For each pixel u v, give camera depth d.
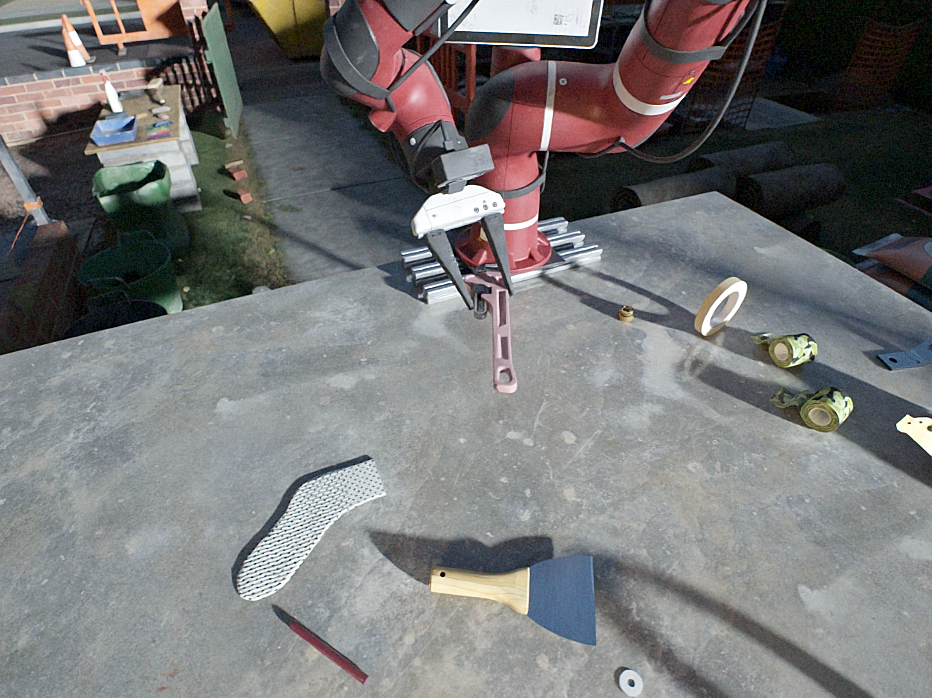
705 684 0.493
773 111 5.107
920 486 0.671
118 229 2.501
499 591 0.541
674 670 0.503
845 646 0.518
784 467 0.695
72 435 0.716
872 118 5.078
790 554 0.598
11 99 4.010
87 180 3.553
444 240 0.669
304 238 2.920
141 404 0.765
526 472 0.685
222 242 2.863
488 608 0.550
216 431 0.729
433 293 0.953
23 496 0.638
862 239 3.020
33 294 1.759
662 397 0.794
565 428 0.744
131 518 0.620
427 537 0.612
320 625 0.532
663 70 0.563
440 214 0.668
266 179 3.548
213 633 0.522
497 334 0.621
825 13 6.160
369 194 3.375
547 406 0.777
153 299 2.165
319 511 0.631
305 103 4.963
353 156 3.888
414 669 0.502
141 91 3.355
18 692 0.470
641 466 0.695
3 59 6.871
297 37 6.130
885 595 0.558
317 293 0.992
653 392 0.802
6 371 0.813
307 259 2.747
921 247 1.966
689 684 0.493
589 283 1.033
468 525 0.625
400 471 0.683
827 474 0.686
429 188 0.714
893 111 5.342
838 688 0.488
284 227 3.018
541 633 0.531
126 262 2.322
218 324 0.915
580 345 0.886
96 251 2.775
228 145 4.002
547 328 0.920
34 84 4.020
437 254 0.666
